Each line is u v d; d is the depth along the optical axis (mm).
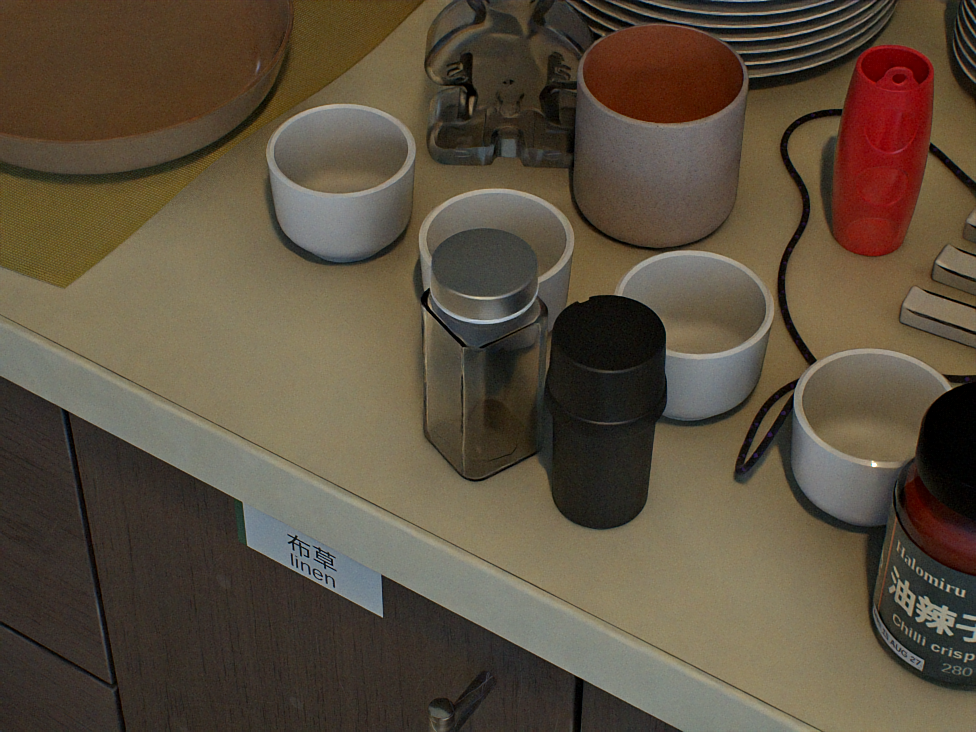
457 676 1048
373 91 1176
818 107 1168
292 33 1210
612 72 1096
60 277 1071
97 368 1029
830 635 921
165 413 1015
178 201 1112
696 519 966
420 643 1049
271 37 1178
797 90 1178
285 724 1173
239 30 1195
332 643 1095
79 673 1277
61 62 1174
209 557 1113
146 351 1037
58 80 1163
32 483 1171
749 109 1167
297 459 989
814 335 1047
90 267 1077
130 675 1242
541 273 1055
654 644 917
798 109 1167
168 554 1135
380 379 1025
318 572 1061
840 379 971
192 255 1084
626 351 898
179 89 1158
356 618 1068
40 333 1045
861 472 921
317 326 1049
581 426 912
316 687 1131
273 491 1003
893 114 1023
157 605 1174
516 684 1023
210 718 1218
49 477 1157
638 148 1040
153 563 1149
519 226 1048
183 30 1194
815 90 1178
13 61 1174
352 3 1229
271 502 1009
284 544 1064
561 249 1030
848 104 1038
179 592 1152
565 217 1025
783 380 1026
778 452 994
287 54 1196
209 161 1133
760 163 1136
